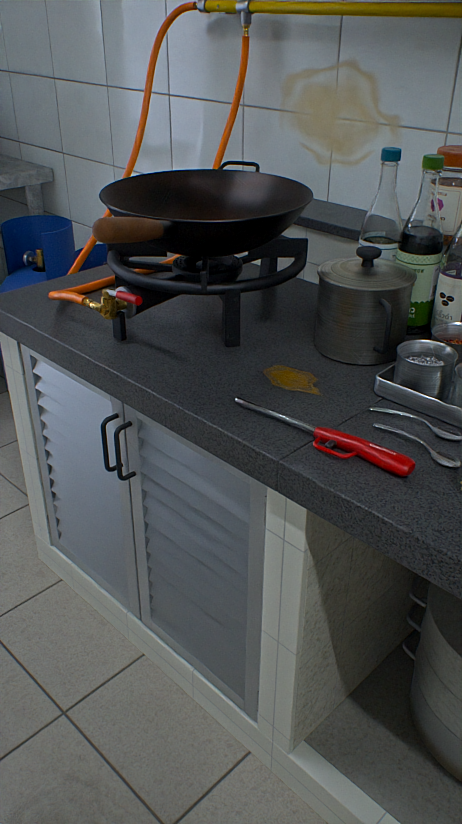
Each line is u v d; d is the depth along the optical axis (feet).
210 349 3.754
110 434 3.960
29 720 4.265
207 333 3.934
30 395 4.529
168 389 3.365
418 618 4.529
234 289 3.624
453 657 3.360
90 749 4.103
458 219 3.858
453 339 3.579
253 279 3.670
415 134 4.202
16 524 5.836
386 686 4.176
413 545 2.482
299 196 4.072
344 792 3.623
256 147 5.108
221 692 4.130
